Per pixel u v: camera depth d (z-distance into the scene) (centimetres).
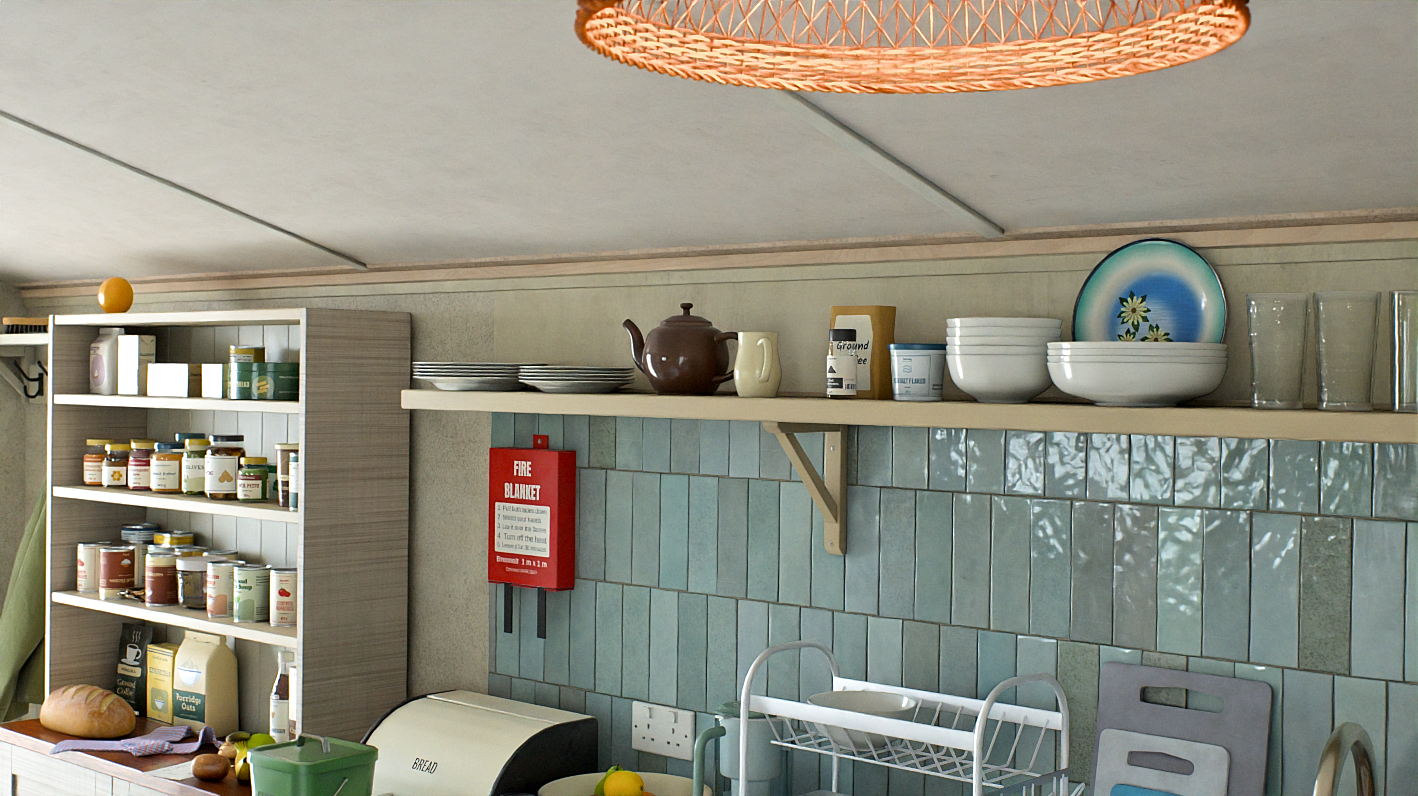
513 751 289.8
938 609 265.3
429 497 348.1
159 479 374.1
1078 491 249.1
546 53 221.5
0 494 456.5
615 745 311.9
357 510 338.9
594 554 315.7
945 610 264.4
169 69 258.0
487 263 331.8
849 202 255.6
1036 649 253.8
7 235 398.7
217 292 398.2
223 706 379.0
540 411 293.7
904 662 269.5
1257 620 231.1
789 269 284.7
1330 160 205.1
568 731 297.0
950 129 219.5
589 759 300.8
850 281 277.3
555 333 323.5
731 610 293.3
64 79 273.2
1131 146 213.1
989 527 259.3
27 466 460.6
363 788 290.0
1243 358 233.0
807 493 282.5
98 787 359.3
